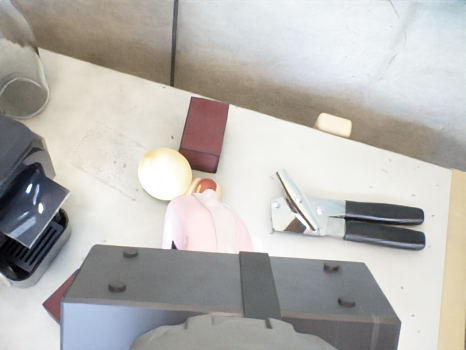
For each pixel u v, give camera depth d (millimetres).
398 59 808
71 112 750
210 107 721
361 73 854
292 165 760
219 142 702
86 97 763
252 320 163
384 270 713
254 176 745
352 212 724
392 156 786
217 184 708
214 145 699
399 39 774
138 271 215
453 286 714
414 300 701
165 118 765
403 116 919
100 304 191
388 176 772
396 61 813
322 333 195
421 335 683
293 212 717
